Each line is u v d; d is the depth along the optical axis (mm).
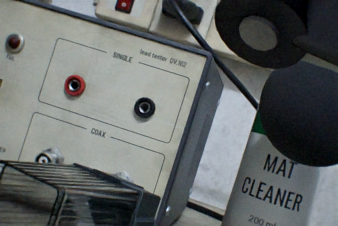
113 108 292
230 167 563
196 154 376
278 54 65
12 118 299
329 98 233
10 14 303
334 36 59
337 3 59
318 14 59
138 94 290
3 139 299
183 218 429
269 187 302
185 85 287
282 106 242
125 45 293
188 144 301
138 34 291
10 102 299
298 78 241
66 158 293
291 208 301
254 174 308
